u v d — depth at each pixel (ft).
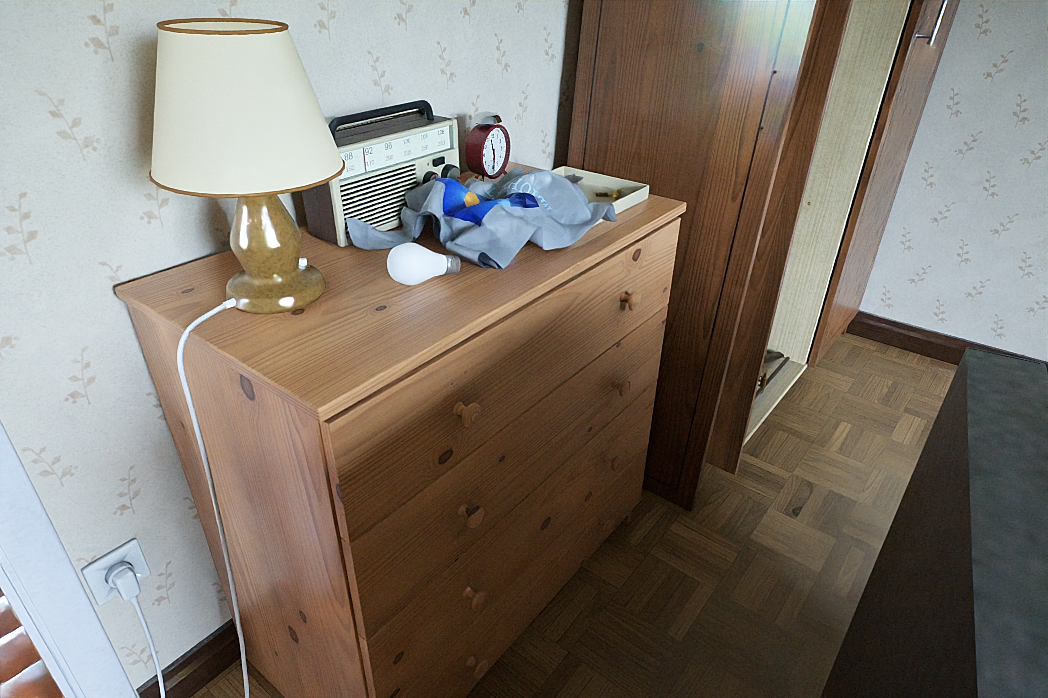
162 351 2.914
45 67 2.514
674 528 5.228
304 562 2.882
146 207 2.953
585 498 4.219
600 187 4.088
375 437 2.426
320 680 3.441
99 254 2.868
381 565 2.724
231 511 3.233
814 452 6.026
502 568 3.616
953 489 1.427
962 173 6.604
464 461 2.953
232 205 3.260
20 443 2.881
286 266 2.700
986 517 1.236
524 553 3.774
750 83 4.043
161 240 3.051
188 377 2.846
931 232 6.972
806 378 7.049
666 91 4.378
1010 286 6.741
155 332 2.871
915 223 7.029
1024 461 1.370
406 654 3.120
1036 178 6.272
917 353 7.489
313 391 2.232
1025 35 5.927
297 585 3.064
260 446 2.655
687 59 4.229
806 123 4.255
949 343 7.258
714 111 4.227
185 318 2.655
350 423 2.298
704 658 4.289
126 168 2.838
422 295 2.845
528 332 3.012
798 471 5.808
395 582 2.846
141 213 2.945
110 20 2.624
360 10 3.458
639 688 4.114
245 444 2.749
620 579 4.806
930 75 6.121
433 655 3.330
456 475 2.940
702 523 5.276
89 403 3.047
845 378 7.055
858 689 1.837
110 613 3.501
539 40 4.629
